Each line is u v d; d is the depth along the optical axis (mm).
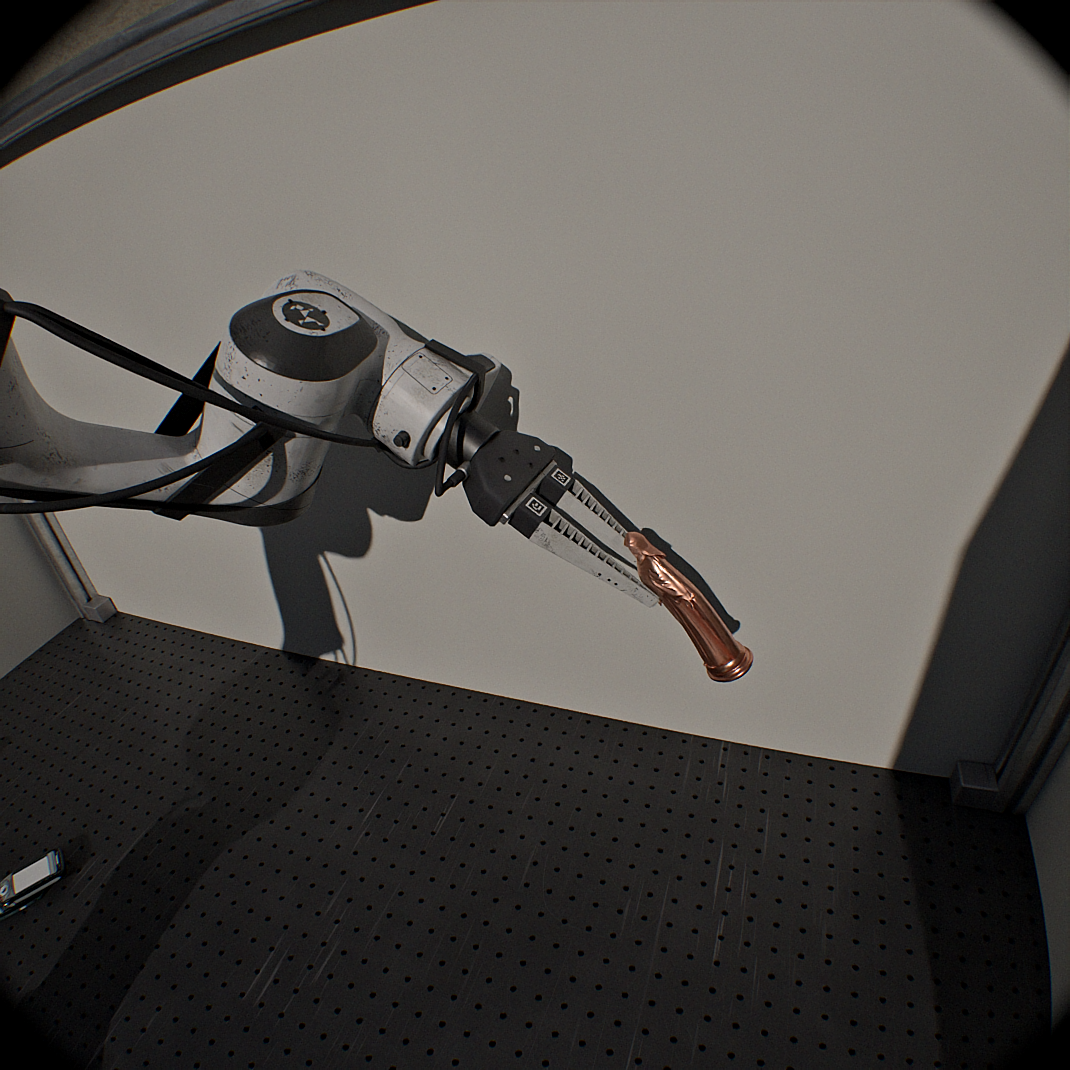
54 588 1084
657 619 684
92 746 843
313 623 919
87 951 581
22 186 659
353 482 732
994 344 428
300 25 466
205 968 568
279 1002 538
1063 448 446
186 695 921
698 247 468
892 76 362
